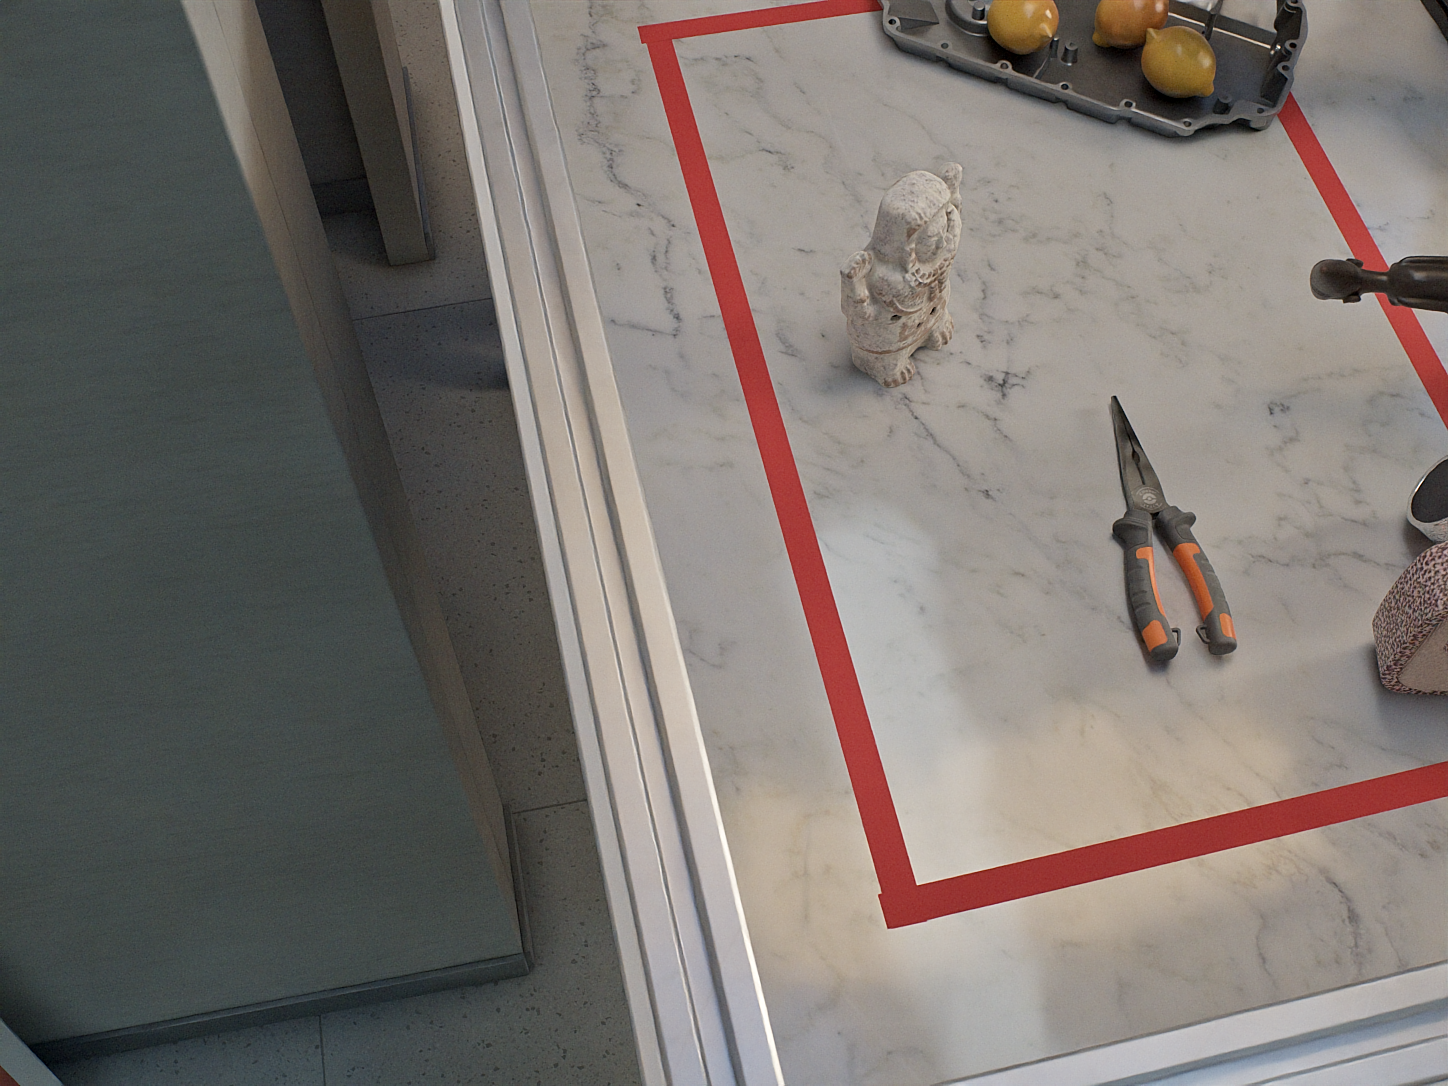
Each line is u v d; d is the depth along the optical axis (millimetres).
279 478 920
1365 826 1069
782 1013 1005
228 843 1342
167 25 642
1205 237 1349
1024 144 1406
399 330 2282
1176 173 1388
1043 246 1343
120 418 846
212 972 1606
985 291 1317
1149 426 1245
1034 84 1414
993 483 1217
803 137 1411
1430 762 1094
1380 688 1124
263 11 2074
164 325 792
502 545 2092
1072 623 1153
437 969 1737
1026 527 1196
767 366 1276
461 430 2189
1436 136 1413
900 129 1416
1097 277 1325
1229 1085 416
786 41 1477
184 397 842
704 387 1266
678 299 1313
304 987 1702
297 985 1692
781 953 1026
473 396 2220
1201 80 1394
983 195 1374
